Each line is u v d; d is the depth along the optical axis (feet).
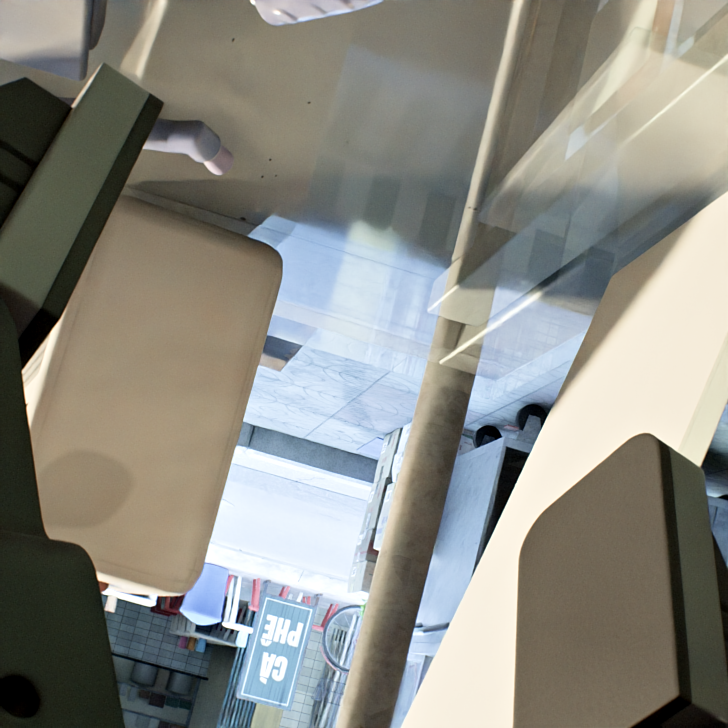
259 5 0.806
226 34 1.757
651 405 0.849
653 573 0.425
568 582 0.465
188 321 1.307
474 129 1.808
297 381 16.505
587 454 0.935
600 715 0.406
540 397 14.403
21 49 0.911
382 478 17.701
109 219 1.297
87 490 1.251
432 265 1.761
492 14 1.845
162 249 1.307
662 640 0.401
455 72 1.817
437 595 15.194
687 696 0.382
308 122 1.760
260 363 4.363
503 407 15.231
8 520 0.269
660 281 0.981
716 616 0.419
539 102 1.789
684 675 0.388
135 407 1.278
